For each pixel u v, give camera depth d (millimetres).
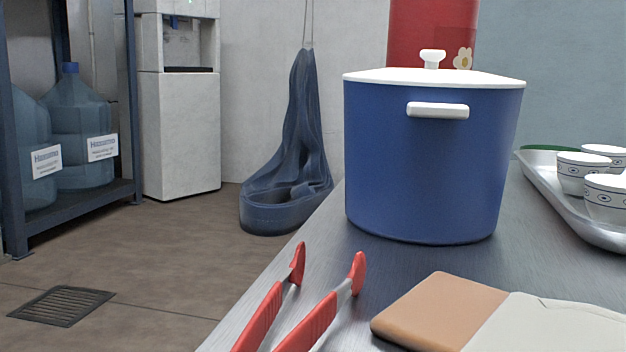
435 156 381
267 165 2458
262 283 328
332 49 2256
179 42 2167
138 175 2110
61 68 2096
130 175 2253
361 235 424
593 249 412
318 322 249
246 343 223
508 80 392
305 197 1907
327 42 2255
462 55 626
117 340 1127
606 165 547
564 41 1980
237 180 2518
